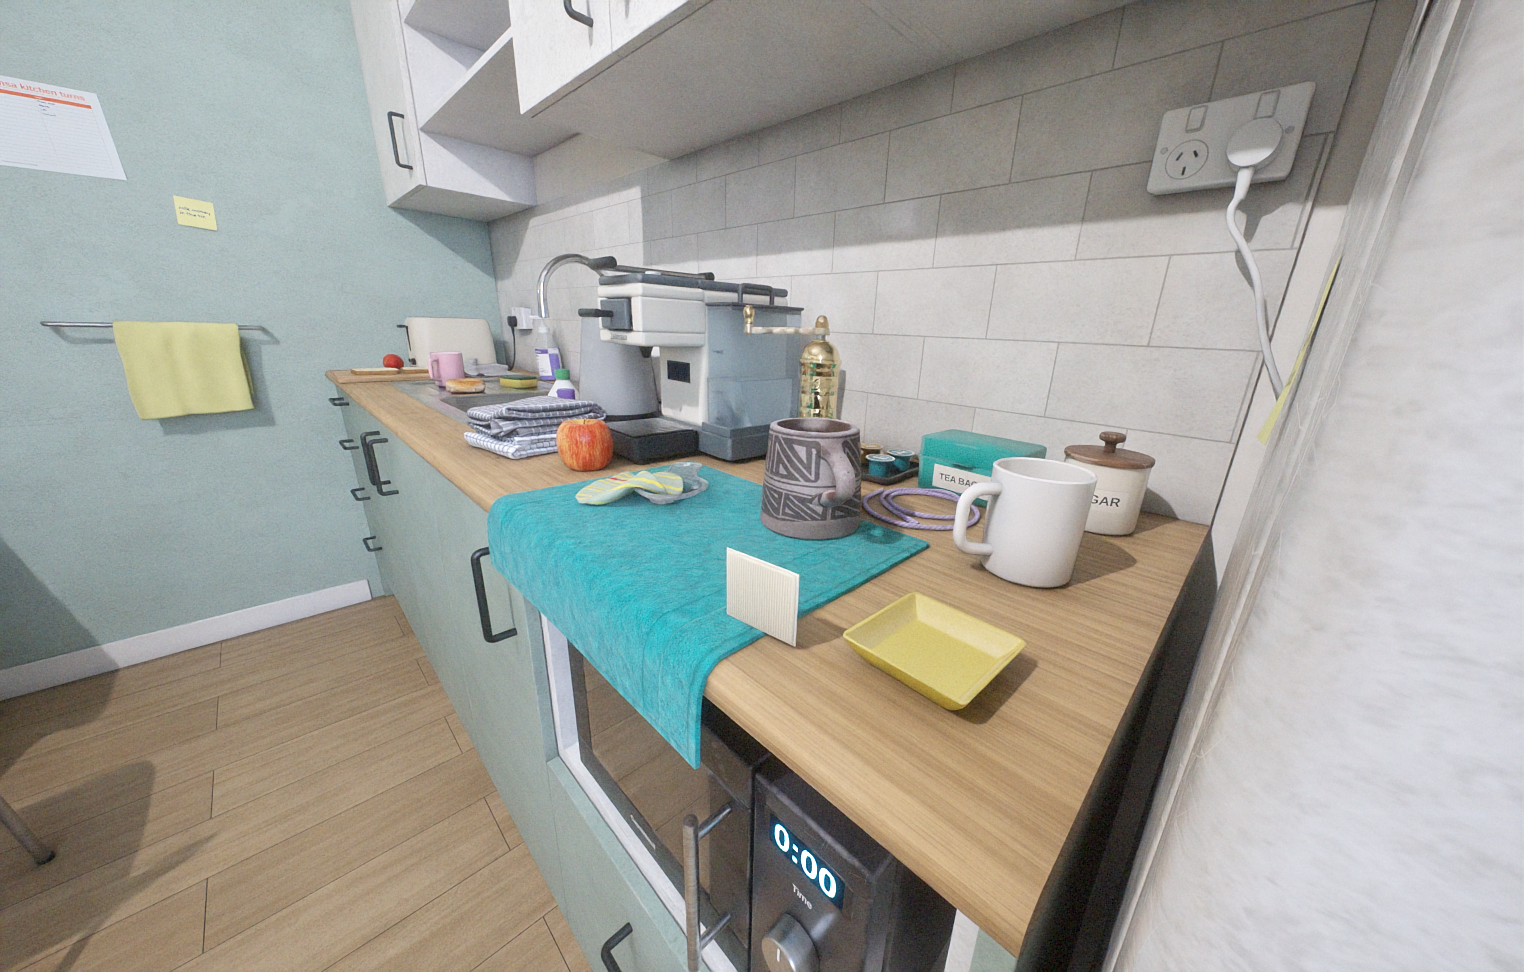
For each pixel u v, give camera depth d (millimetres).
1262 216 515
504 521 549
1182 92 538
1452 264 56
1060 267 649
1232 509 582
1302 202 494
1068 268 643
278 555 1795
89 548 1492
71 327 1381
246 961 887
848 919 331
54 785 1194
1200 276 556
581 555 449
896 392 853
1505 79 52
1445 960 65
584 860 679
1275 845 76
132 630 1591
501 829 1133
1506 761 59
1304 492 73
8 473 1365
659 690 347
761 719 285
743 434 765
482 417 779
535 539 495
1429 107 68
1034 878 200
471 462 732
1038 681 314
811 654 331
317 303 1713
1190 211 552
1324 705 69
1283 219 505
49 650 1484
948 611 355
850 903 327
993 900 197
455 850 1085
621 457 791
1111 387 635
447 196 1591
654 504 580
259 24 1486
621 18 669
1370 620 65
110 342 1432
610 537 487
